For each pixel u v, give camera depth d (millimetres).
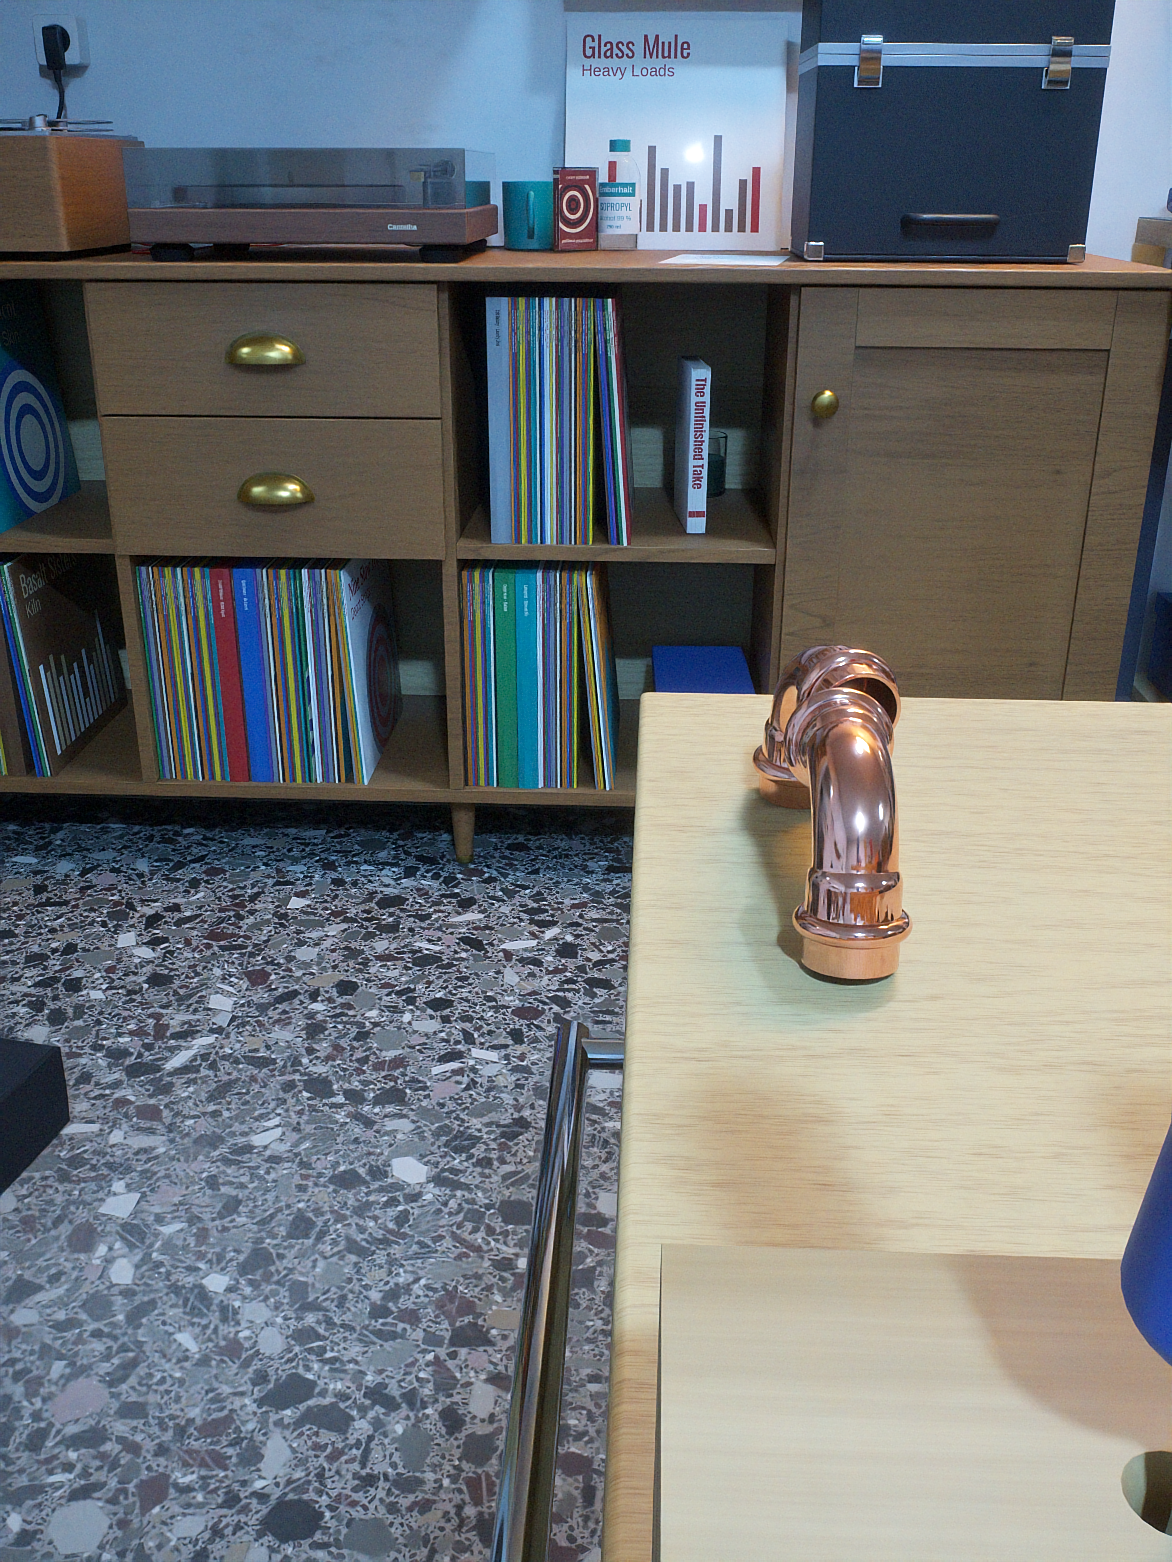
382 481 1875
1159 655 2266
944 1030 353
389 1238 1400
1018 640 1926
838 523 1868
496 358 1838
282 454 1868
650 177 2080
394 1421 1194
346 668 2010
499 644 1987
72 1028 1739
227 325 1808
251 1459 1157
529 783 2064
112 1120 1571
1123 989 371
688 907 412
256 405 1845
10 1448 1165
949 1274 175
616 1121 1575
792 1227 287
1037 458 1832
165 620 2004
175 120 2131
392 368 1819
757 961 384
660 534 1984
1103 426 1804
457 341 1893
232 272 1772
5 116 2139
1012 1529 142
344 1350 1266
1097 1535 141
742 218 2083
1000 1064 340
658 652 2259
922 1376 160
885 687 426
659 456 2263
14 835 2244
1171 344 2087
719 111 2061
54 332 2233
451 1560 1073
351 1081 1641
